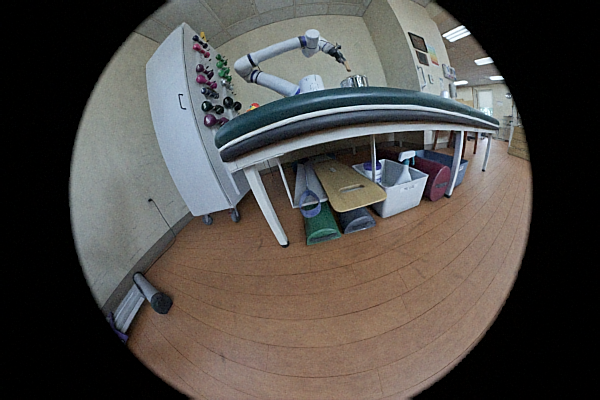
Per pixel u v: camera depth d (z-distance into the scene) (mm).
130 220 343
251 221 722
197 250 537
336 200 369
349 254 355
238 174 815
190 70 293
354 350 103
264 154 268
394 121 222
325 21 707
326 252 393
